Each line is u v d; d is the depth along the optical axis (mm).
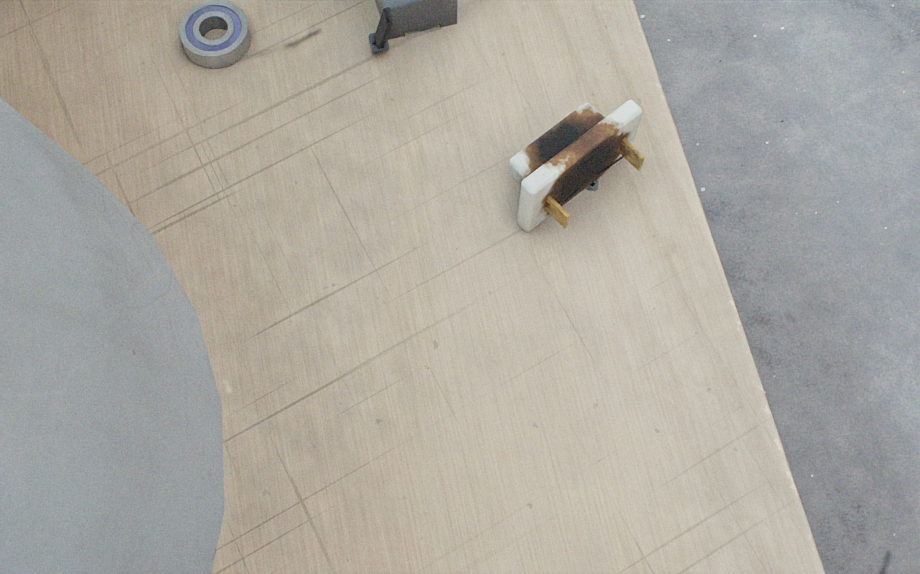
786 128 1583
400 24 614
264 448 537
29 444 156
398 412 543
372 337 558
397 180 590
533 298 565
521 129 602
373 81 613
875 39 1639
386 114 605
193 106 607
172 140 600
